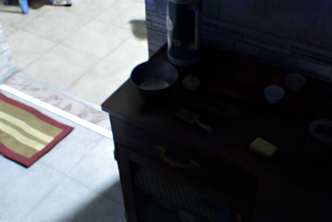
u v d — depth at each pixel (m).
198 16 1.231
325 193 1.019
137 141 1.323
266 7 1.290
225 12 1.381
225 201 1.270
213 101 1.253
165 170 1.343
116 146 1.414
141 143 1.318
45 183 2.052
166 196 1.541
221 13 1.392
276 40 1.339
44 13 3.281
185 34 1.323
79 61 2.799
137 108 1.261
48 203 1.965
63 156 2.178
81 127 2.334
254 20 1.341
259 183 1.126
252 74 1.278
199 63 1.423
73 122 2.365
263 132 1.175
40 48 2.923
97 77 2.666
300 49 1.317
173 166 1.302
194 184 1.303
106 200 1.969
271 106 1.225
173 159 1.277
